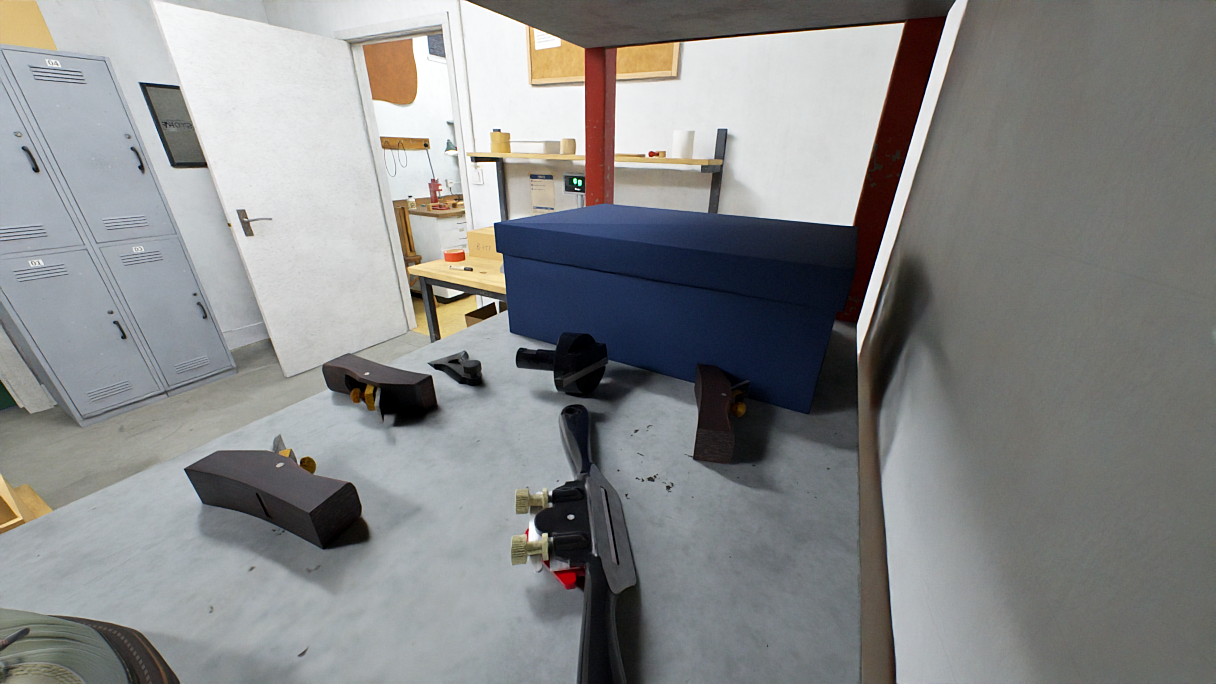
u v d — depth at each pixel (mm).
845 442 318
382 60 3563
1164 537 78
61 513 238
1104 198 121
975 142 269
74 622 155
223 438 304
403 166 3952
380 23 2384
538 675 172
